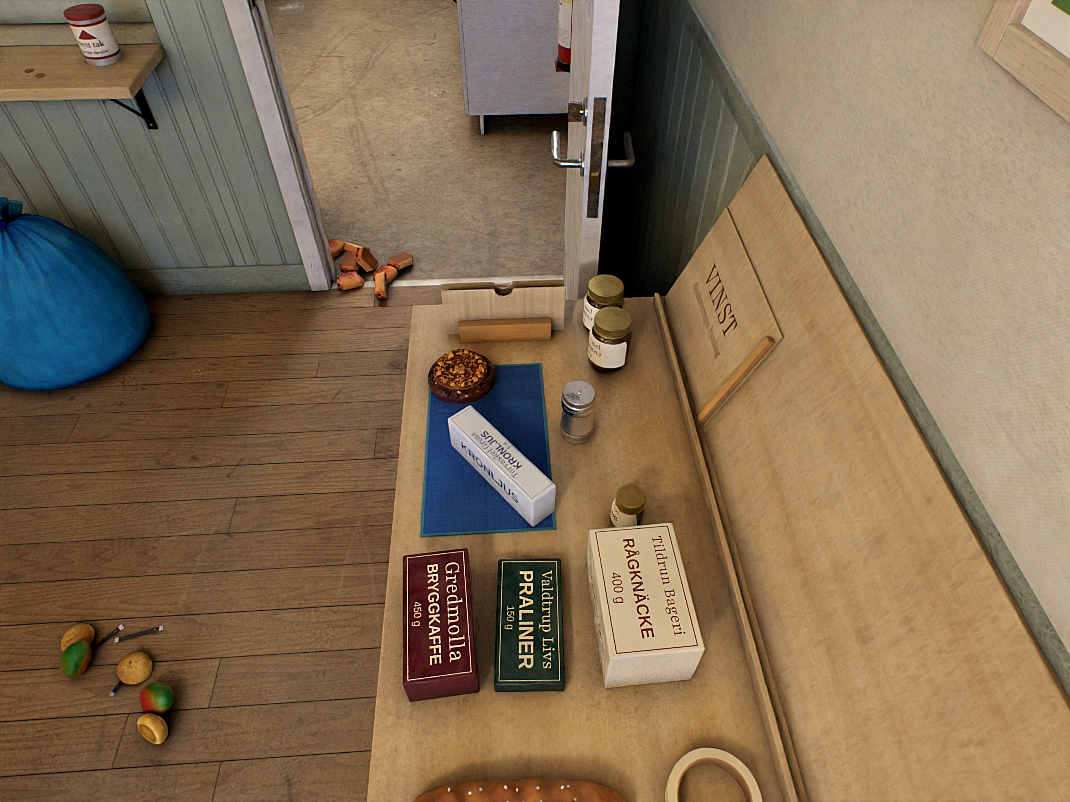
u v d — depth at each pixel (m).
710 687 0.829
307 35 4.274
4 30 2.019
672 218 1.742
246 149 2.222
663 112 1.788
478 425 1.011
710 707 0.814
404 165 3.263
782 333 0.947
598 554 0.844
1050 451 0.556
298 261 2.553
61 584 1.829
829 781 0.718
